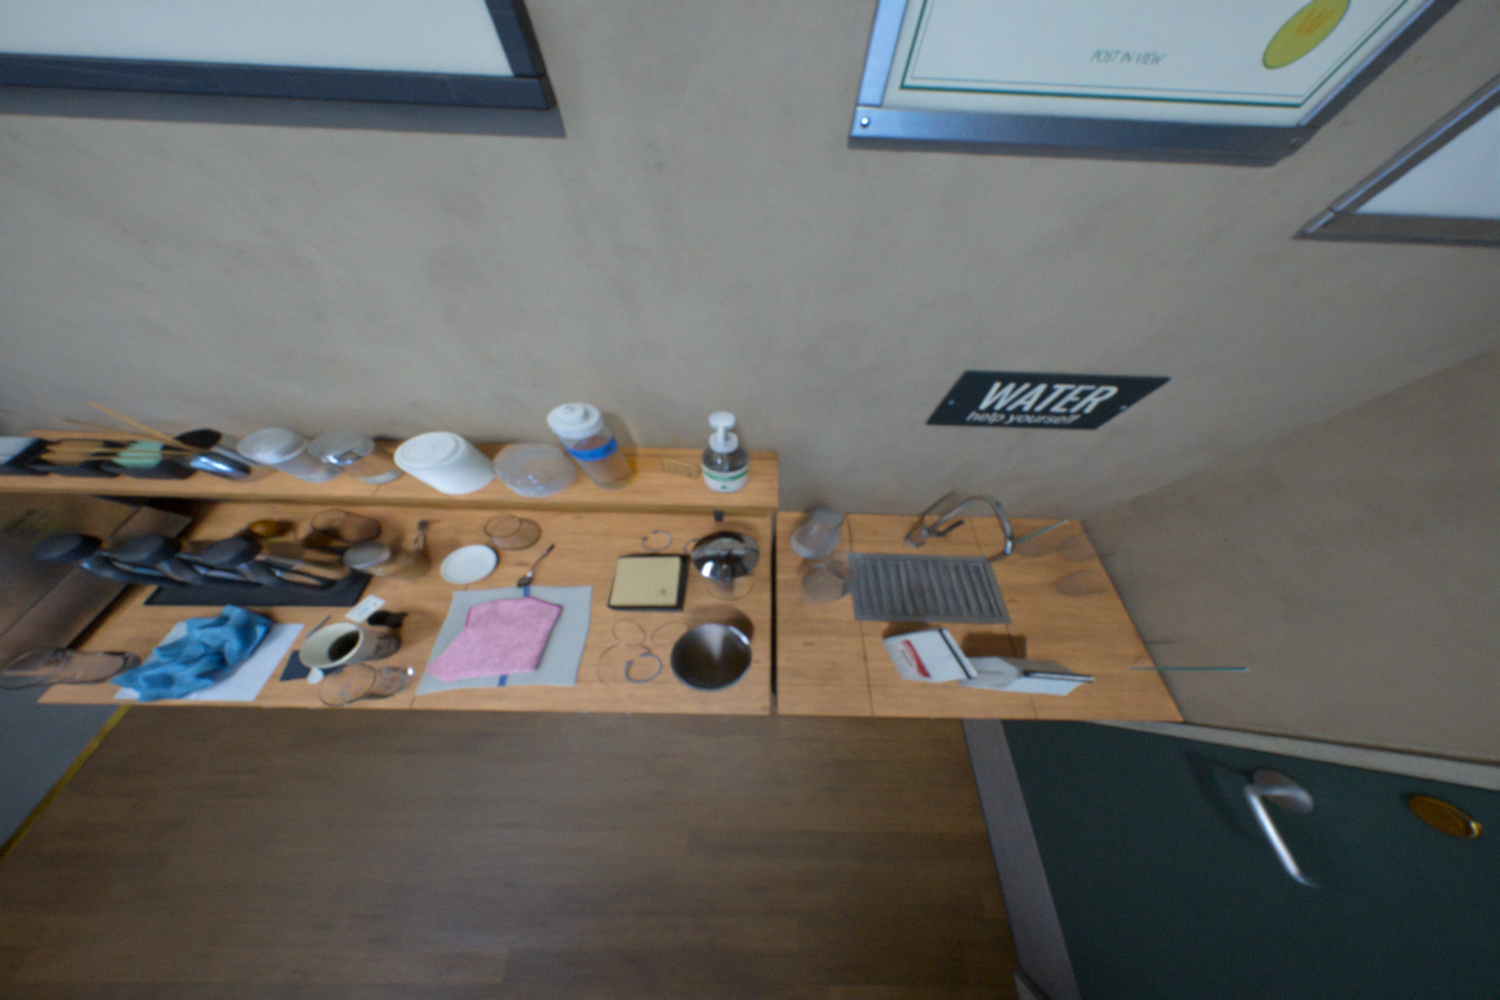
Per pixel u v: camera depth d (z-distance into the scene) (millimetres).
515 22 218
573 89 255
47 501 717
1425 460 483
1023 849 1118
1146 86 246
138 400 579
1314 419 572
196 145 287
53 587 728
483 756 1368
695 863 1227
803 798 1328
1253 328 423
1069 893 962
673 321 428
